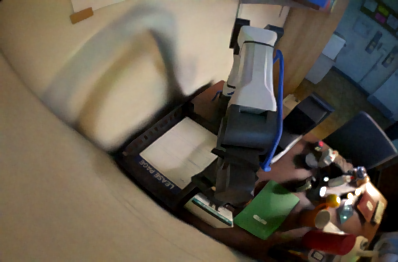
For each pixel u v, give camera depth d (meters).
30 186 0.058
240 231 0.422
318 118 0.412
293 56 1.076
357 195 0.473
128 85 0.408
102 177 0.239
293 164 0.554
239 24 0.223
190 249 0.189
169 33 0.362
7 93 0.079
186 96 0.714
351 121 0.635
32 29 0.091
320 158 0.561
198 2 0.317
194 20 0.376
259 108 0.216
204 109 0.658
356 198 0.466
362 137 0.608
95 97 0.342
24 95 0.132
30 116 0.126
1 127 0.054
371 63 1.567
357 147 0.668
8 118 0.070
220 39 0.552
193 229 0.373
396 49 0.862
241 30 0.228
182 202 0.468
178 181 0.498
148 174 0.504
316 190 0.490
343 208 0.439
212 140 0.581
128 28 0.261
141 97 0.490
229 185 0.201
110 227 0.109
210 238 0.376
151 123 0.652
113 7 0.186
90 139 0.421
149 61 0.398
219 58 0.668
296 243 0.386
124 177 0.404
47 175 0.091
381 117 1.852
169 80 0.536
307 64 1.045
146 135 0.537
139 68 0.391
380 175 1.158
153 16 0.277
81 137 0.351
